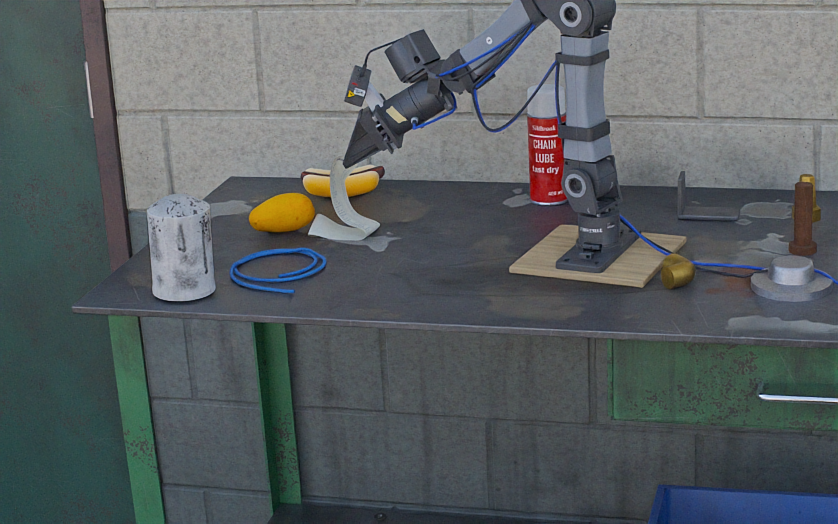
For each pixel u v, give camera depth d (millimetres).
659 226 2655
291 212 2701
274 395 3189
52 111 3130
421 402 3138
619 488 3093
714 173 2836
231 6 2965
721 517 2801
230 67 3004
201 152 3078
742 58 2754
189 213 2404
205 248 2436
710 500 2796
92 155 3140
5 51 3112
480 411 3112
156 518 2601
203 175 3094
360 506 3256
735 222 2653
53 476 3429
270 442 3206
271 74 2987
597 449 3077
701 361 2260
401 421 3166
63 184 3178
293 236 2712
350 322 2344
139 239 3178
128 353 2507
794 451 2976
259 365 3132
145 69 3050
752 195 2784
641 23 2779
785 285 2328
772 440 2979
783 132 2779
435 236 2671
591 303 2349
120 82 3073
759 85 2762
